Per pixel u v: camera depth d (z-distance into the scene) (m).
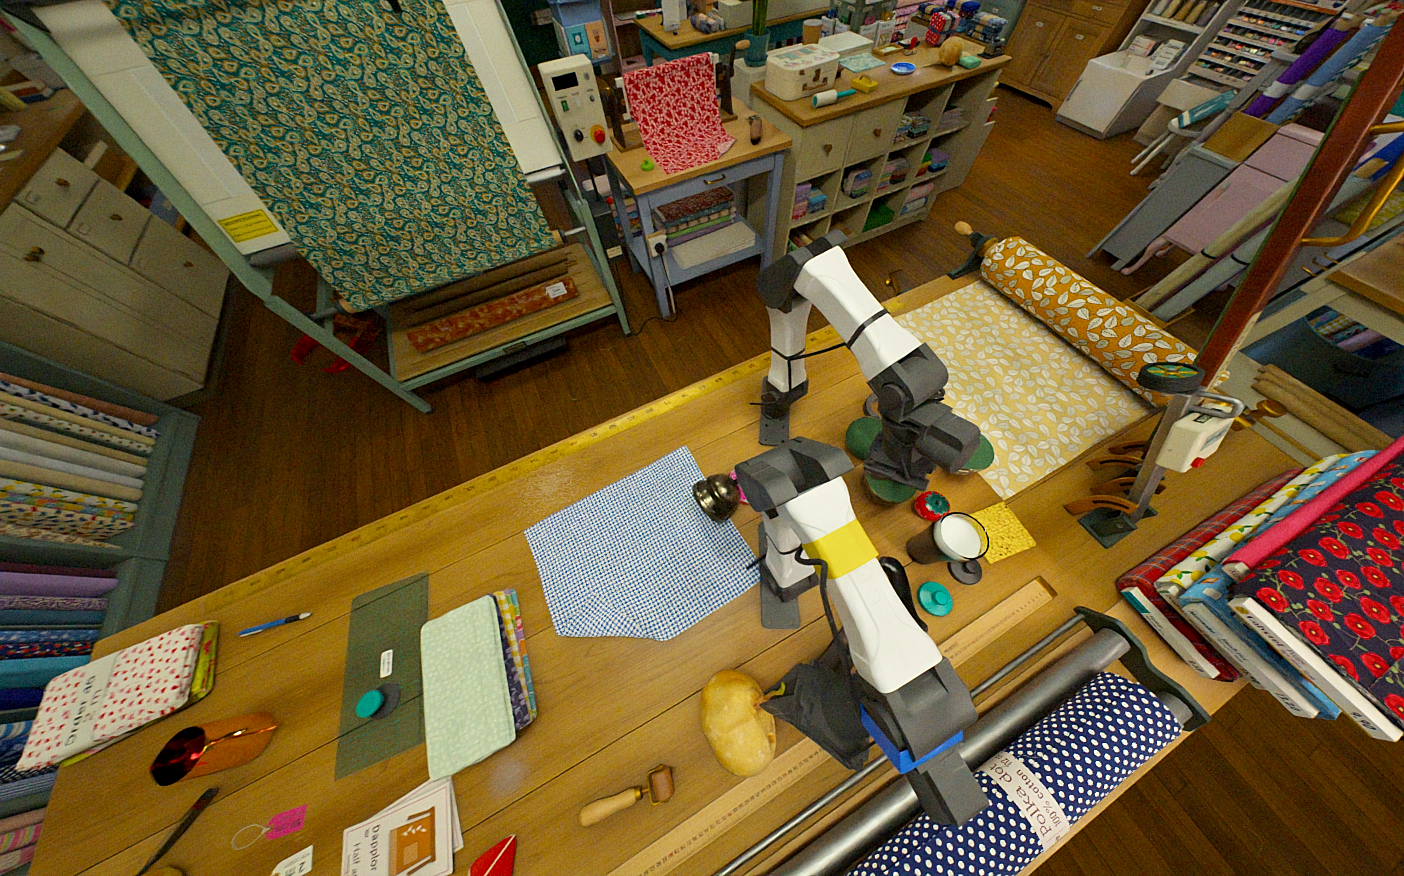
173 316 2.070
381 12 1.176
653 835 0.545
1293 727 1.217
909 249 2.482
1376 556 0.477
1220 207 1.827
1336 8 2.092
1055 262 0.909
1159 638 0.632
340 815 0.572
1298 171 1.587
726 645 0.658
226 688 0.662
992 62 1.821
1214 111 2.379
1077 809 0.453
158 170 1.119
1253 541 0.549
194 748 0.581
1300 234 0.459
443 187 1.387
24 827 1.140
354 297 1.447
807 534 0.339
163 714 0.614
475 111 1.338
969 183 2.829
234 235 1.250
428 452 1.887
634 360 2.119
